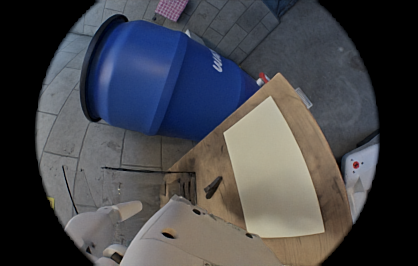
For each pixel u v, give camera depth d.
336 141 0.529
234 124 0.196
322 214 0.071
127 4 0.573
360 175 0.220
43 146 0.244
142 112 0.333
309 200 0.084
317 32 0.591
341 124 0.508
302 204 0.089
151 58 0.270
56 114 0.332
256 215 0.129
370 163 0.193
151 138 0.637
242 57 1.327
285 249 0.086
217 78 0.393
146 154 0.576
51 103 0.320
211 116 0.439
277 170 0.122
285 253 0.083
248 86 0.498
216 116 0.447
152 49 0.267
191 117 0.410
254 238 0.059
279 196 0.112
